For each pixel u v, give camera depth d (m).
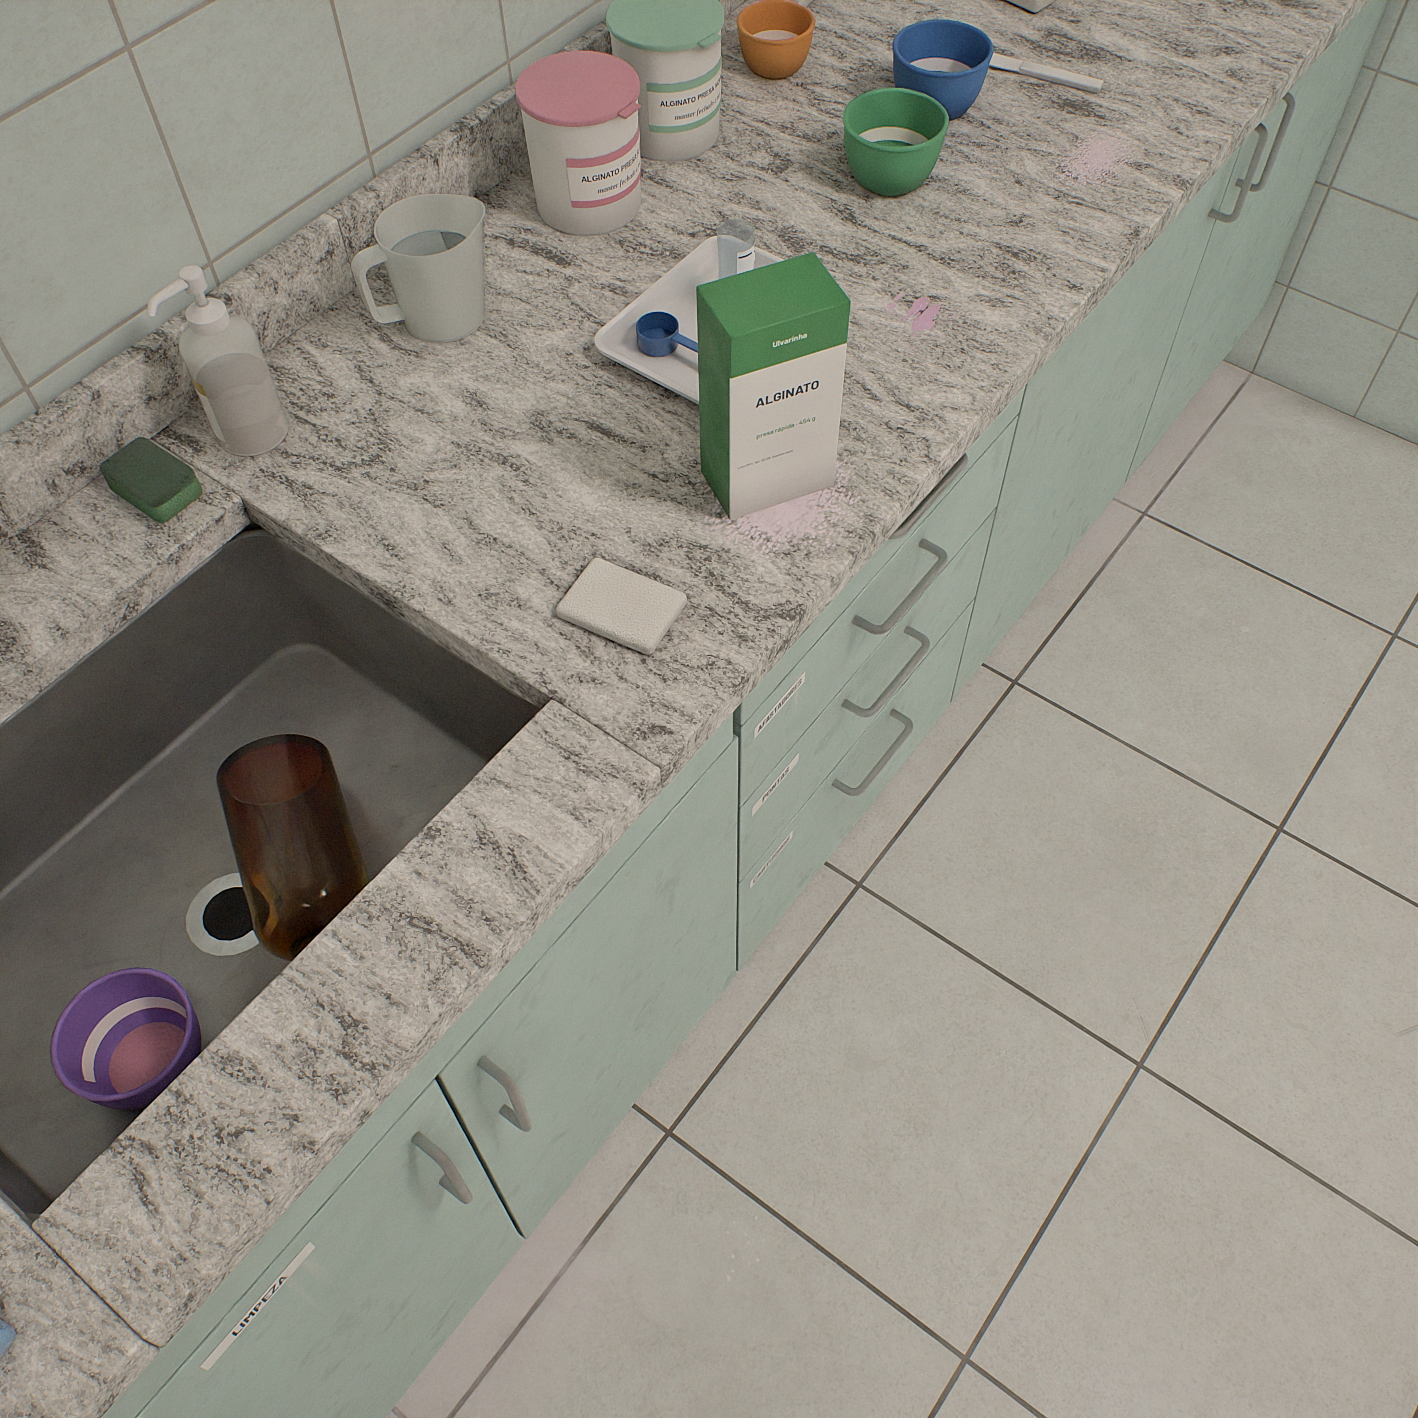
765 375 1.043
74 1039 1.070
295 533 1.169
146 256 1.154
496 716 1.170
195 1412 1.030
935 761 2.084
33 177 1.037
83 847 1.219
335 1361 1.229
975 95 1.460
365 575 1.137
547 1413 1.587
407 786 1.251
